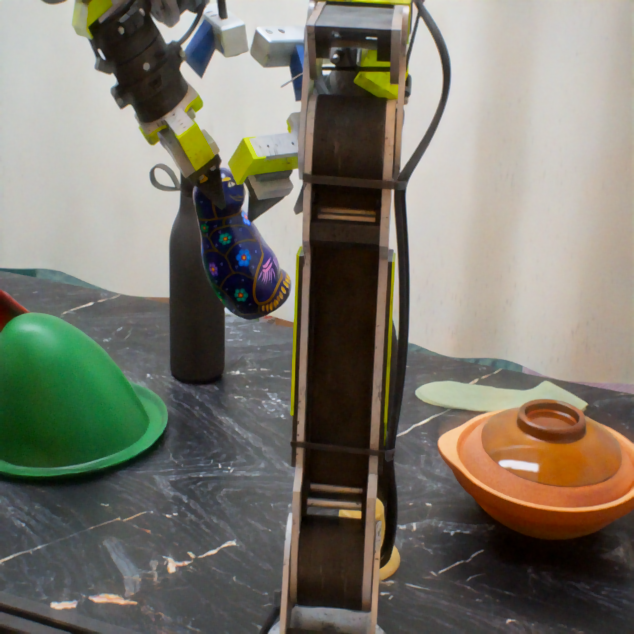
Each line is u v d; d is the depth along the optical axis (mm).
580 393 1569
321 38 763
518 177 1571
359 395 861
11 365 1341
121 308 1770
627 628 1131
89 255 1839
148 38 1114
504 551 1239
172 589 1162
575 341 1584
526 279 1606
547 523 1196
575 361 1592
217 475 1355
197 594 1157
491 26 1513
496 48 1520
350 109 782
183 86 1148
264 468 1372
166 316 1749
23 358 1339
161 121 1136
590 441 1252
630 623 1138
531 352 1624
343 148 777
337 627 882
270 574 1189
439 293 1642
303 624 884
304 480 865
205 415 1482
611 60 1471
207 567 1197
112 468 1361
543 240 1575
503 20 1509
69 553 1210
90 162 1789
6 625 1035
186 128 1091
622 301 1564
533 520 1199
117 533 1245
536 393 1541
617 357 1589
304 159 792
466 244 1604
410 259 1660
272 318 2858
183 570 1191
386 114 780
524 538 1261
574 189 1530
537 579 1197
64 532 1244
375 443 836
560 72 1507
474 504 1318
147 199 1766
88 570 1186
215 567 1197
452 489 1344
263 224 1732
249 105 1691
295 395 834
